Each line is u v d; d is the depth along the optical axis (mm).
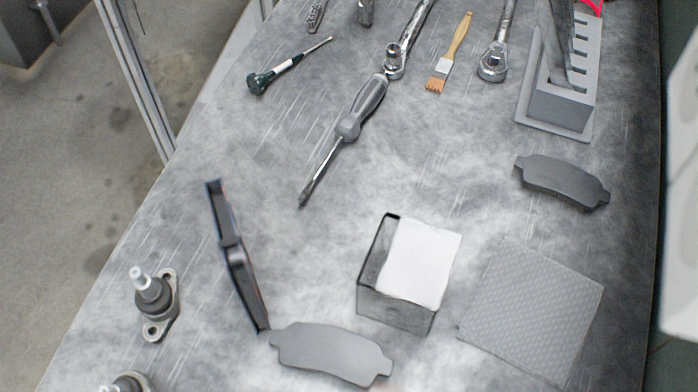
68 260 1483
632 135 680
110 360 521
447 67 728
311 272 577
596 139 675
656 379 510
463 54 754
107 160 1675
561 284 550
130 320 545
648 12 824
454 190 632
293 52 755
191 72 1880
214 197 444
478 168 649
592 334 537
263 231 603
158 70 1888
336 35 774
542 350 524
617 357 523
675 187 264
